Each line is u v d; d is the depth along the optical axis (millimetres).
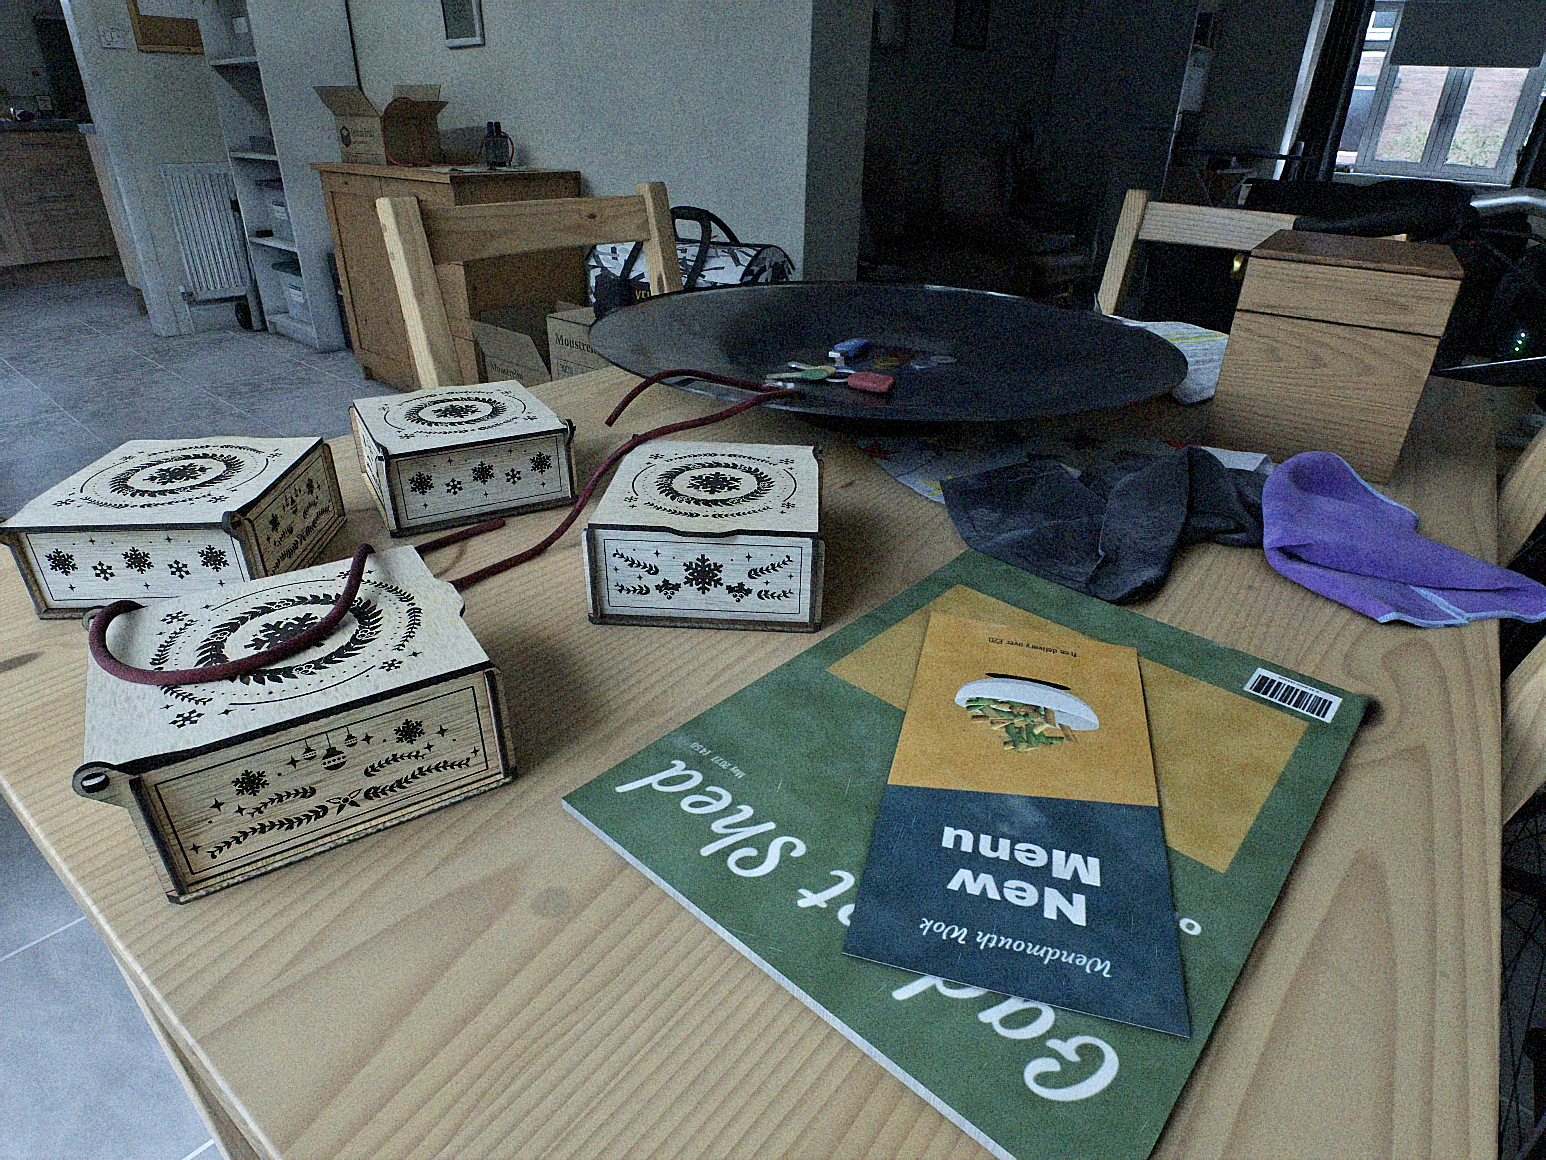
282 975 251
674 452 496
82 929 1116
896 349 828
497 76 2969
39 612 415
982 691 378
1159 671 398
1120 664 400
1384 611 447
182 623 319
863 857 293
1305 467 569
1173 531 510
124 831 298
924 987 249
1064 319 821
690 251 2131
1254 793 326
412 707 294
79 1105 914
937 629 421
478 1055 232
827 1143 214
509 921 271
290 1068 226
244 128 3736
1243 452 647
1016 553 500
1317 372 631
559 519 540
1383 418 619
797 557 412
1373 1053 238
